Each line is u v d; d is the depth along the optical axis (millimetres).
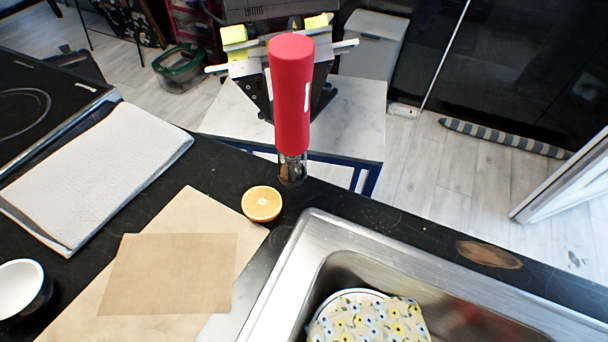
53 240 516
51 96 751
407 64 1891
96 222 539
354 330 528
